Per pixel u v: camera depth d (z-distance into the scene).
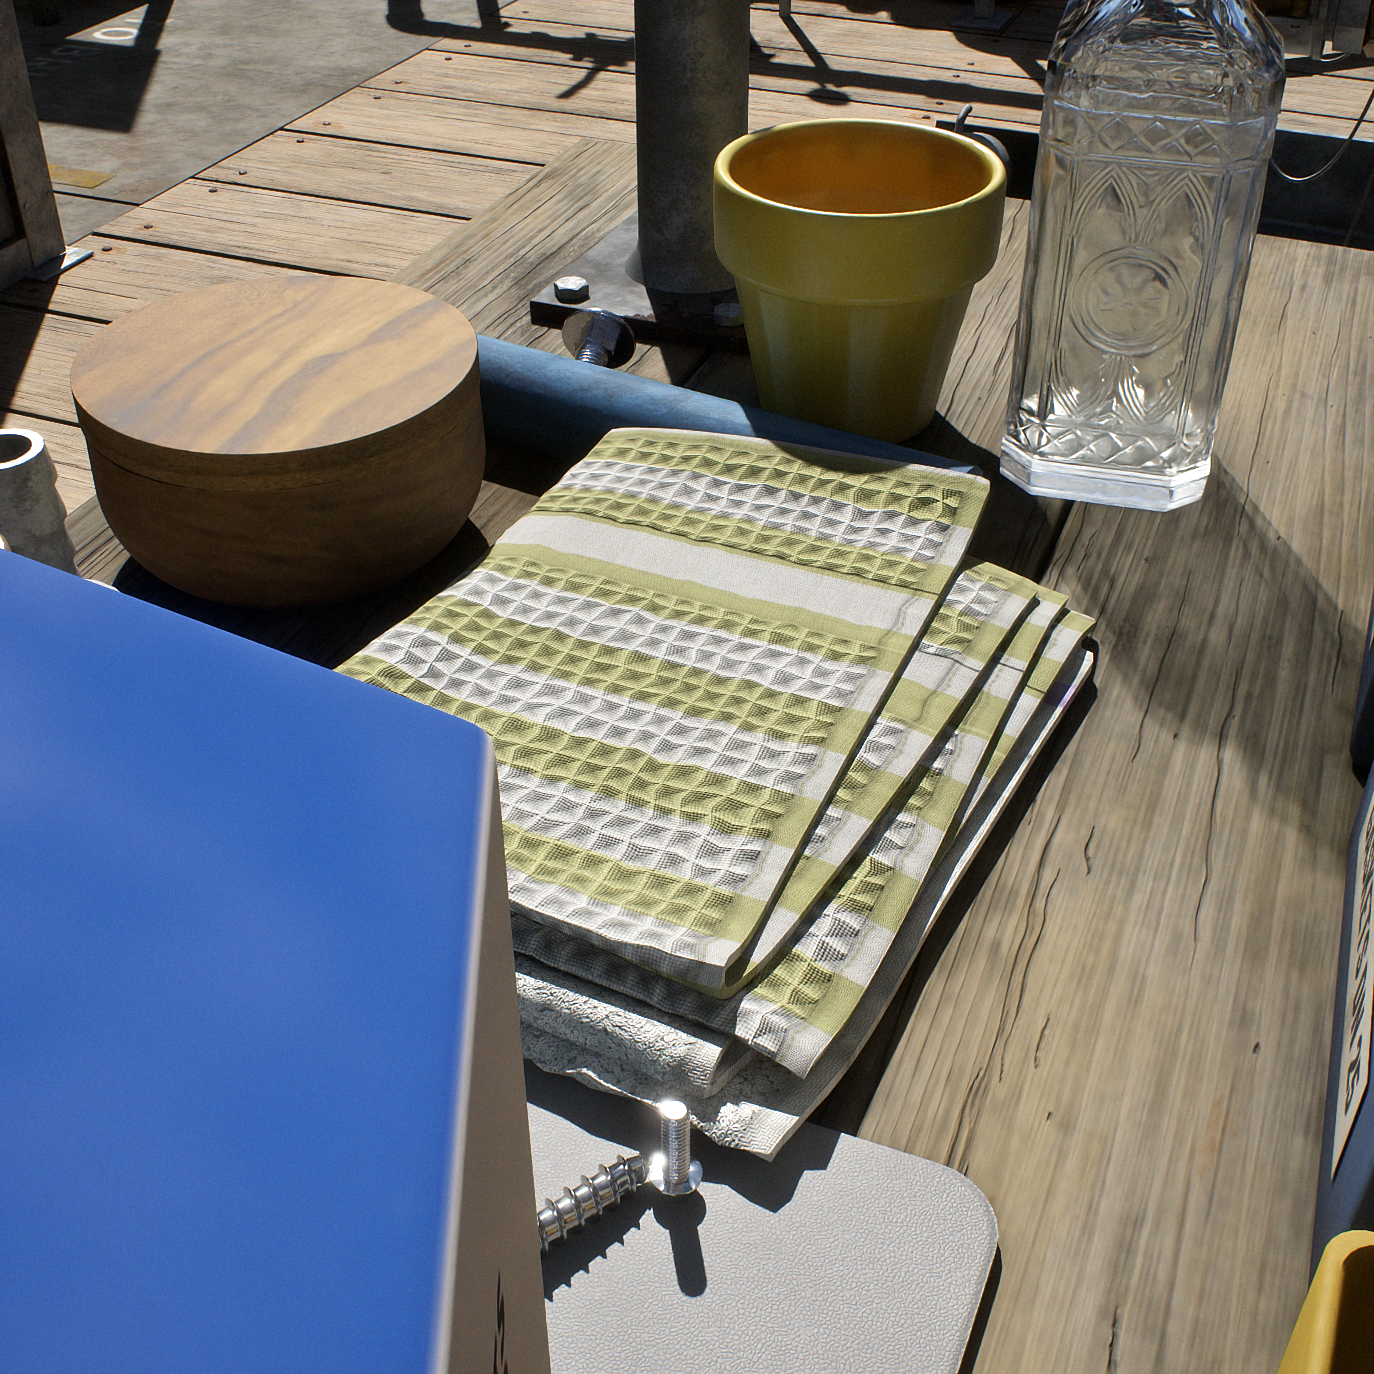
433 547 0.539
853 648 0.479
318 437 0.494
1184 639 0.529
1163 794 0.469
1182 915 0.431
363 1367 0.077
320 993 0.092
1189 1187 0.364
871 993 0.399
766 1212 0.354
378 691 0.115
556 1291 0.339
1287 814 0.462
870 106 3.708
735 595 0.501
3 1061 0.080
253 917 0.094
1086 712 0.499
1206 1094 0.384
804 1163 0.364
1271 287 0.748
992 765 0.458
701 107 0.682
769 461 0.556
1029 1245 0.352
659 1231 0.350
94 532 0.582
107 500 0.524
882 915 0.407
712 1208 0.354
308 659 0.521
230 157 3.458
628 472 0.561
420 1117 0.089
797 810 0.423
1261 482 0.608
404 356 0.535
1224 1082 0.387
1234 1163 0.369
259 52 4.053
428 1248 0.083
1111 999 0.408
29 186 2.913
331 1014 0.092
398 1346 0.078
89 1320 0.072
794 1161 0.364
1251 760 0.481
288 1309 0.077
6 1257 0.073
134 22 4.280
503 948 0.119
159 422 0.500
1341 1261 0.268
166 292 2.911
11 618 0.103
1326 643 0.527
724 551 0.521
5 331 2.788
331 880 0.099
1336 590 0.552
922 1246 0.347
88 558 0.568
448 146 3.500
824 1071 0.378
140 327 0.552
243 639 0.112
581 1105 0.377
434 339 0.545
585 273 0.740
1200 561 0.565
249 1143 0.083
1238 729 0.492
